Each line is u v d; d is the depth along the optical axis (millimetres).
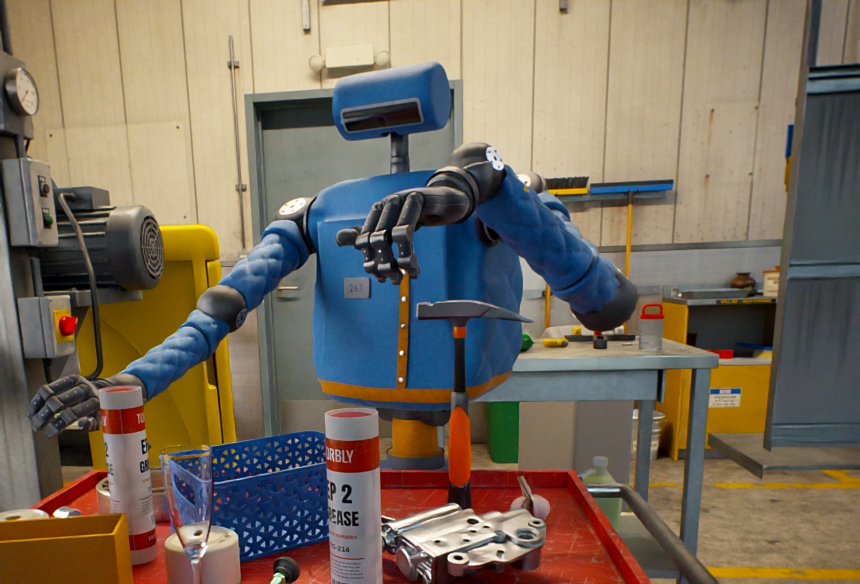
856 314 1663
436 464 1547
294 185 4620
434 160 4482
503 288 1384
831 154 1596
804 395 1717
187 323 1321
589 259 961
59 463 1997
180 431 2942
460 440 1103
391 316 1398
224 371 2903
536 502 1041
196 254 2782
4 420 1869
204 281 2811
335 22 4225
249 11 4271
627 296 1020
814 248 1643
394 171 1412
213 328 1327
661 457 4204
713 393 4022
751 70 4018
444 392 1372
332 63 4211
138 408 929
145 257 2094
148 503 958
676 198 4212
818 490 3512
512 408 4099
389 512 1134
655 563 1991
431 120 1307
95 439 2863
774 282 3923
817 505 3301
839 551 2780
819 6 1627
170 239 2747
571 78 4138
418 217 813
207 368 2931
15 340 1815
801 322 1682
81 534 871
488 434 4355
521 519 902
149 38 4373
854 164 1595
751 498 3430
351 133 1386
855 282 1648
